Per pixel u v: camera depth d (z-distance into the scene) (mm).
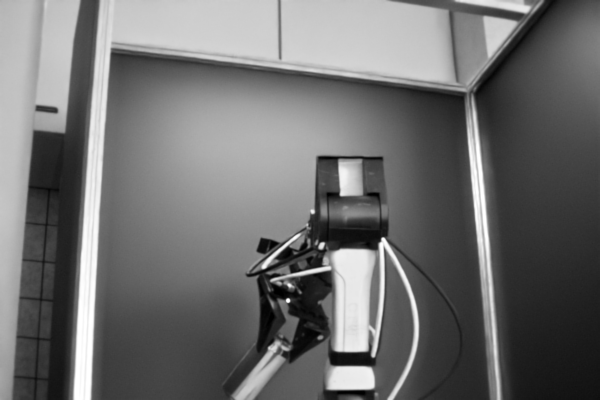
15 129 180
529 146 2050
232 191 2097
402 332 2074
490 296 2138
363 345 1446
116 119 2093
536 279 1972
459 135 2290
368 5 2890
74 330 1295
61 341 1513
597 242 1771
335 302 1437
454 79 2877
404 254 1413
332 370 1452
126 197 2034
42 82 2519
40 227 2716
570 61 1916
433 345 2080
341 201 1418
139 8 2677
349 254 1420
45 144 2530
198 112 2146
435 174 2235
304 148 2177
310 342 1759
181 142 2110
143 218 2026
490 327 2106
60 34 2583
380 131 2241
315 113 2216
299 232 1716
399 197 2190
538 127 2019
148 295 1970
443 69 2879
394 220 2166
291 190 2132
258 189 2114
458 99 2326
